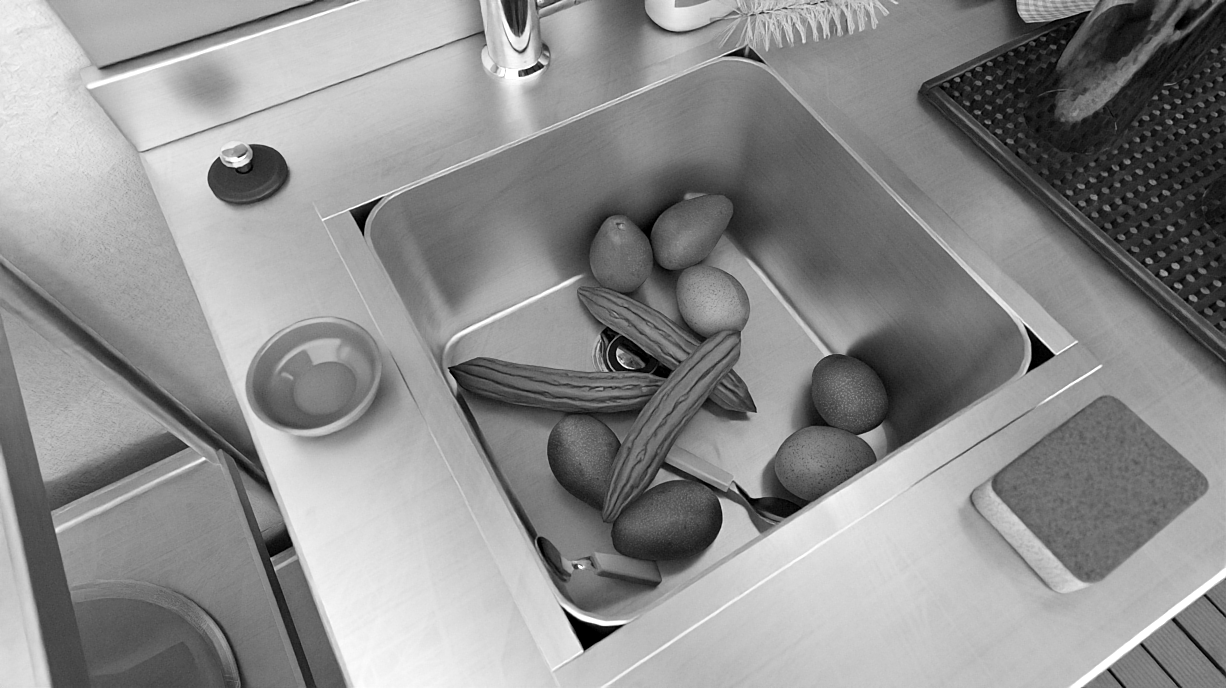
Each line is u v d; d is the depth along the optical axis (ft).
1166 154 1.792
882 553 1.342
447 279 2.034
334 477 1.390
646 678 1.235
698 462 2.017
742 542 1.954
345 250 1.630
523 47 1.837
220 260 1.620
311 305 1.570
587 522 1.971
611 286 2.216
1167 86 1.918
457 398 2.125
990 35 2.019
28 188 1.768
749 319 2.286
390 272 1.780
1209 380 1.525
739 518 1.984
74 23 1.518
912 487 1.403
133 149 1.821
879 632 1.277
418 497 1.374
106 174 1.836
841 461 1.873
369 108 1.848
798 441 1.919
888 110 1.879
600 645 1.250
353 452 1.414
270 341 1.428
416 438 1.430
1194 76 1.905
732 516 1.987
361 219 1.743
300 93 1.849
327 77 1.853
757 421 2.121
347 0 1.742
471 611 1.280
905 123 1.859
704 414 2.128
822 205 1.975
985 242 1.684
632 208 2.240
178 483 2.611
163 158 1.755
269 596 2.357
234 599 2.429
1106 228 1.671
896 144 1.824
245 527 2.459
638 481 1.811
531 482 2.021
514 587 1.292
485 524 1.344
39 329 1.825
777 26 2.025
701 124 2.113
